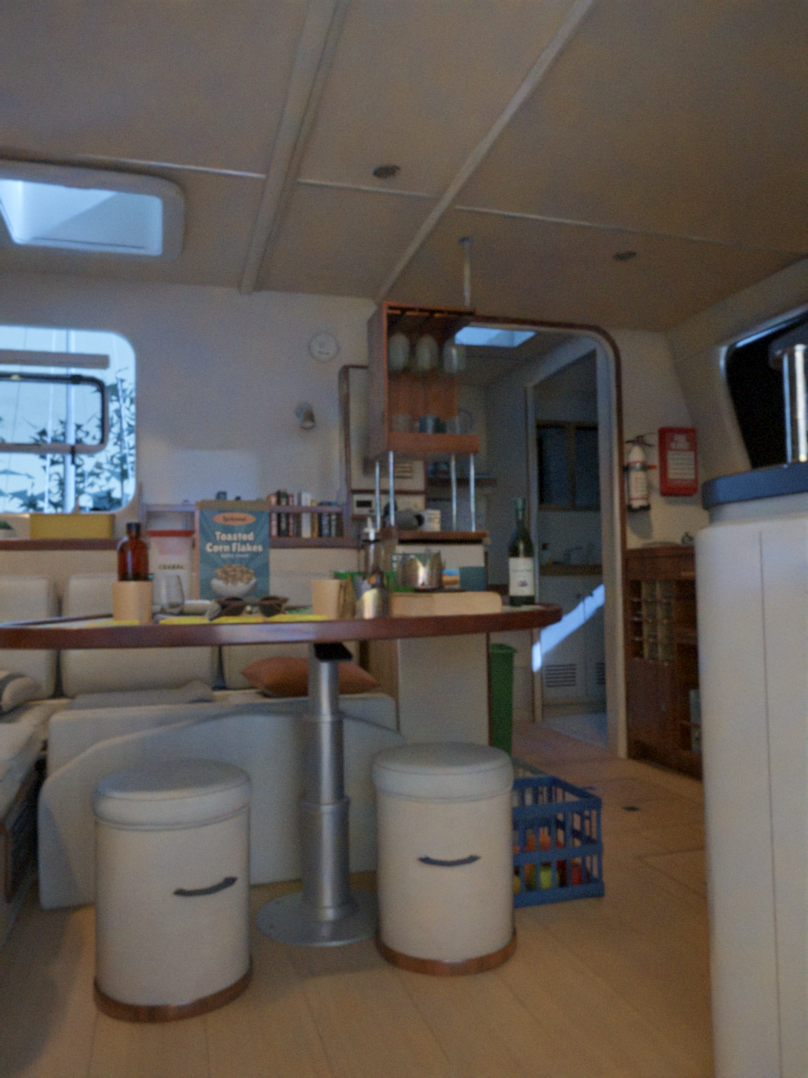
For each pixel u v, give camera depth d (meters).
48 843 2.065
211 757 2.185
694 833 2.579
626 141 2.238
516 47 1.893
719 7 1.739
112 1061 1.403
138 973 1.531
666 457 3.728
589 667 4.824
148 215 2.889
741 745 1.072
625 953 1.770
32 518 2.849
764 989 1.032
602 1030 1.473
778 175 2.423
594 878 2.127
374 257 3.023
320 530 3.235
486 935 1.709
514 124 2.155
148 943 1.532
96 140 2.225
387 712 2.436
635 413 3.749
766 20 1.779
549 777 2.338
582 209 2.621
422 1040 1.451
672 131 2.193
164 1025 1.514
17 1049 1.445
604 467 3.841
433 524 2.916
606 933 1.871
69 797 2.085
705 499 1.178
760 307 3.238
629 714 3.607
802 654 0.970
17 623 1.669
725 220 2.704
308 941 1.836
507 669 3.383
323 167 2.392
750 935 1.057
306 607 2.229
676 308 3.504
